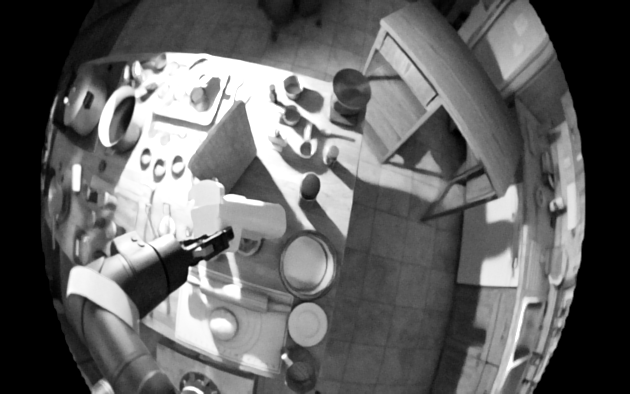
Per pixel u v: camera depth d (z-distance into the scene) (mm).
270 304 868
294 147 1010
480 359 1238
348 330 1788
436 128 2148
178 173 943
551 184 1160
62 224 802
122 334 177
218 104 1007
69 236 806
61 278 1440
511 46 1092
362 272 1870
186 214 922
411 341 1816
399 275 1894
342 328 1787
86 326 145
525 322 1185
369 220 1938
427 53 1095
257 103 1024
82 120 770
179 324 846
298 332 891
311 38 2160
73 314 138
